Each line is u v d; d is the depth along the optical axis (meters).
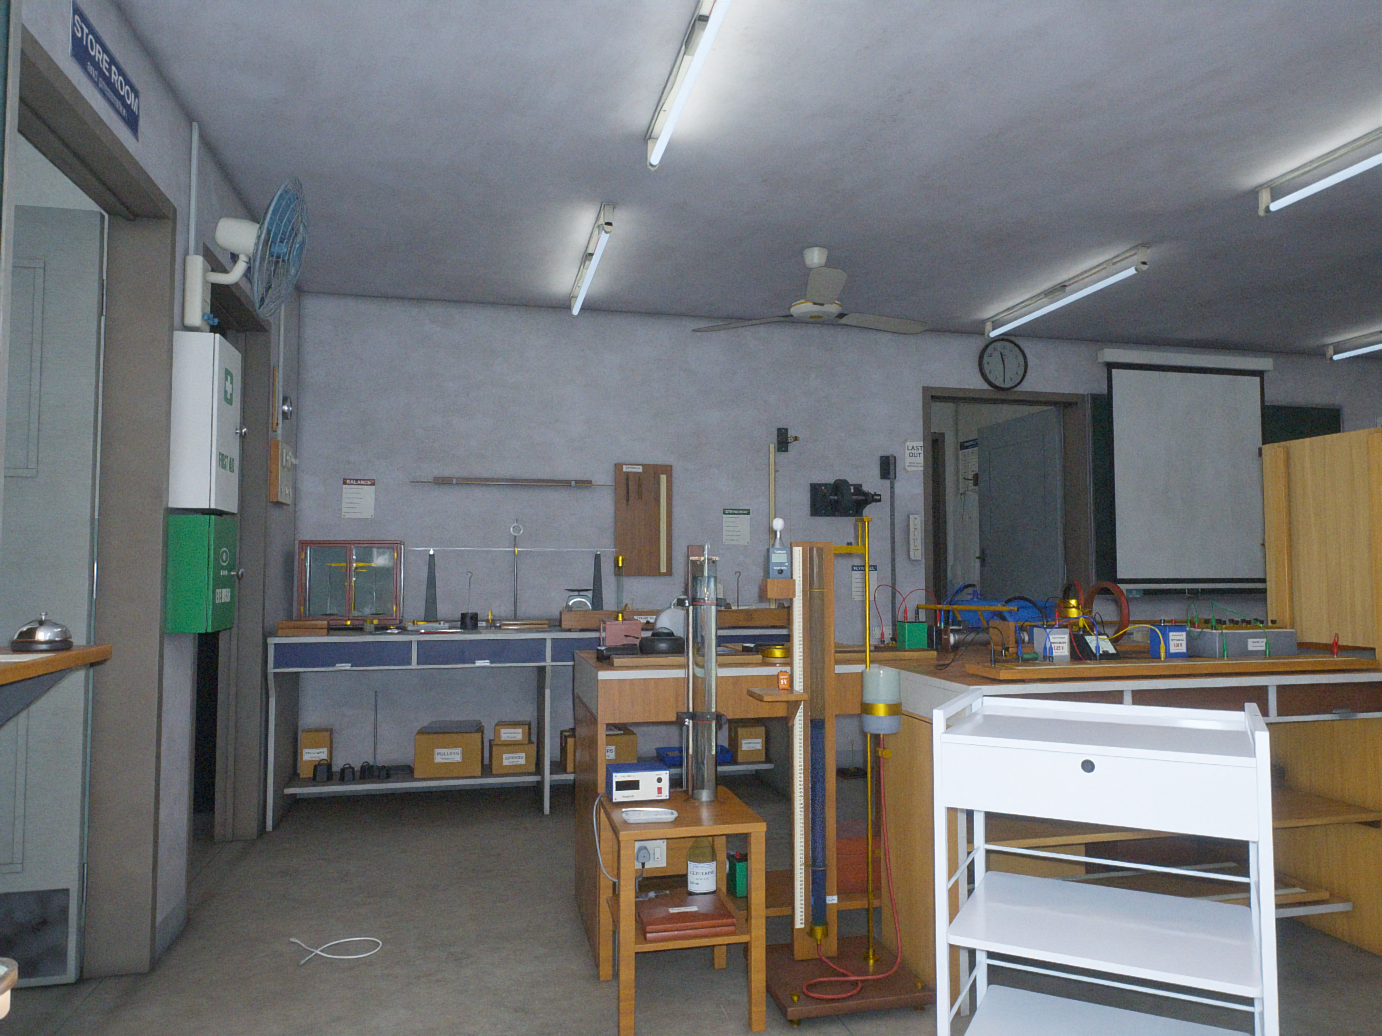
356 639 3.989
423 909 3.028
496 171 3.220
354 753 4.572
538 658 4.177
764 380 5.152
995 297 4.724
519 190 3.382
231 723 3.805
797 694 2.416
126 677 2.578
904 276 4.383
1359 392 6.076
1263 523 5.690
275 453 4.001
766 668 2.726
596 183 3.321
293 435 4.498
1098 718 1.949
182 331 2.789
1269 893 1.549
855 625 5.200
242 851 3.652
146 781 2.576
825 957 2.526
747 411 5.121
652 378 5.009
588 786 2.807
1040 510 5.879
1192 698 2.445
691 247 3.984
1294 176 3.258
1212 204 3.519
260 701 3.850
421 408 4.728
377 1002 2.379
